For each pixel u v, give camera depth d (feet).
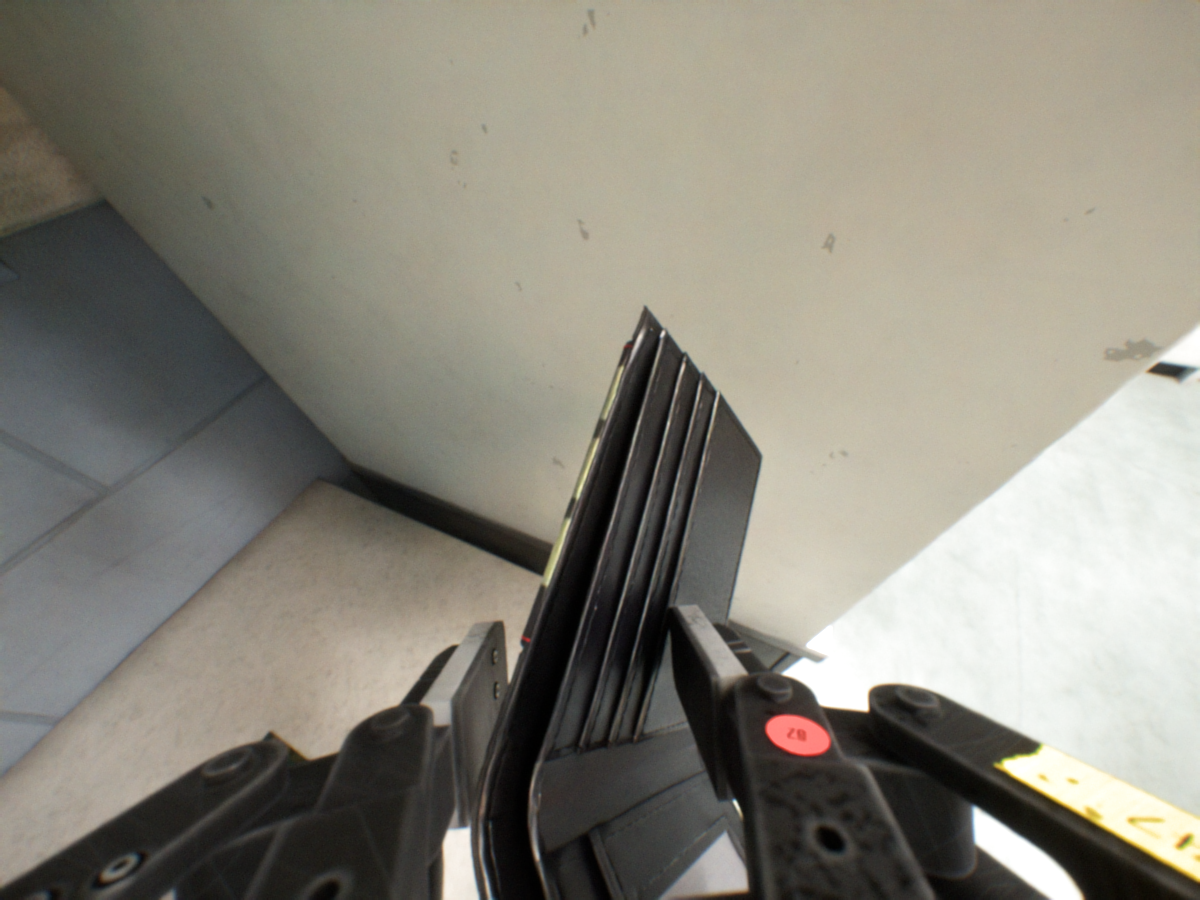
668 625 0.354
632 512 0.314
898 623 4.038
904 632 3.984
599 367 0.803
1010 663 3.762
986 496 0.651
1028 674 3.700
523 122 0.527
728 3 0.377
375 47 0.535
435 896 0.181
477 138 0.568
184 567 1.644
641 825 0.299
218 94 0.700
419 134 0.600
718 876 0.324
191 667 1.506
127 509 1.437
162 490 1.509
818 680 3.787
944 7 0.329
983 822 3.131
